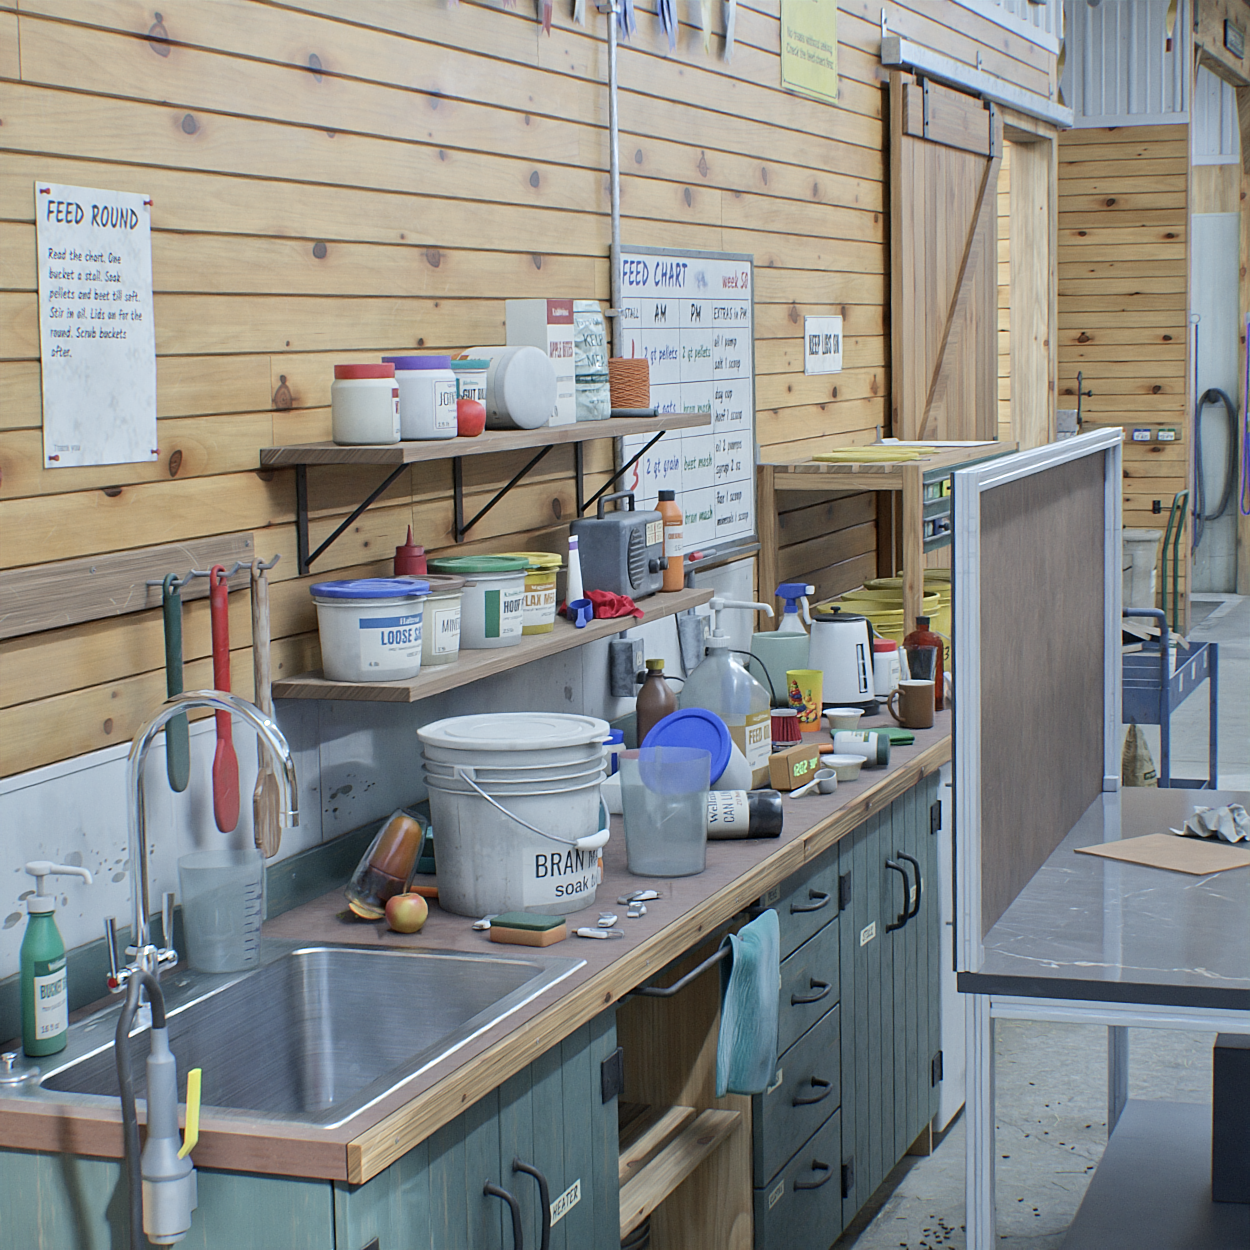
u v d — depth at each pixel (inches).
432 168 173.99
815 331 263.26
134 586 137.05
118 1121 113.53
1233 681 503.87
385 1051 143.90
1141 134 524.81
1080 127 528.46
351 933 148.58
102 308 134.67
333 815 161.45
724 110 234.00
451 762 151.07
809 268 261.35
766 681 233.73
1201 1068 242.78
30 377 128.80
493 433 167.05
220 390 147.07
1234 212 657.42
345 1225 110.82
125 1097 107.82
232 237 148.17
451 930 148.86
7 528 127.17
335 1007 144.77
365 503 155.05
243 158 149.10
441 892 154.24
